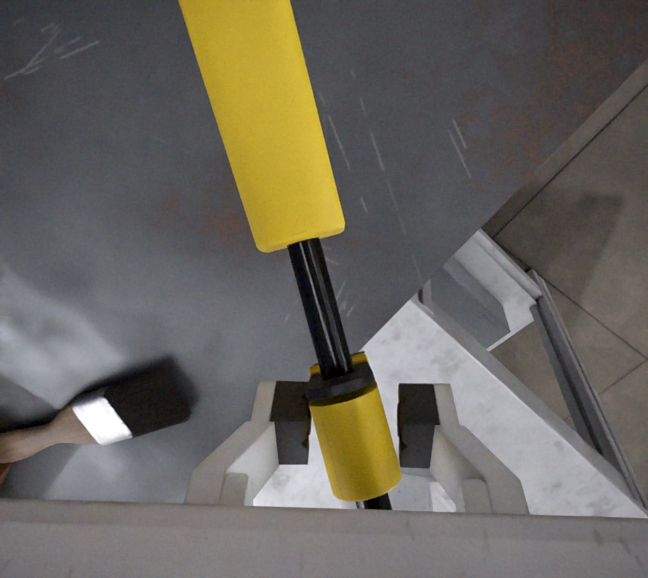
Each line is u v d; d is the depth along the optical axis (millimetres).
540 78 321
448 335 586
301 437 148
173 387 469
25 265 430
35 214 408
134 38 340
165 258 411
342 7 317
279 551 105
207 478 128
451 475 141
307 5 319
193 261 409
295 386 155
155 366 461
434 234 374
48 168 389
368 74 332
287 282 407
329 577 101
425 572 101
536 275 1213
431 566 102
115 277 425
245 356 444
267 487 731
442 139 344
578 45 310
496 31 312
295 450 151
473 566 102
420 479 680
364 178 362
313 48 329
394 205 368
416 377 616
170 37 337
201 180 378
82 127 371
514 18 308
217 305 424
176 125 362
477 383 609
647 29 302
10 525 111
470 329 1062
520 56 317
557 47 312
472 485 125
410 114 340
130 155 376
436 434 142
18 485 558
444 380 613
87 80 356
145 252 411
